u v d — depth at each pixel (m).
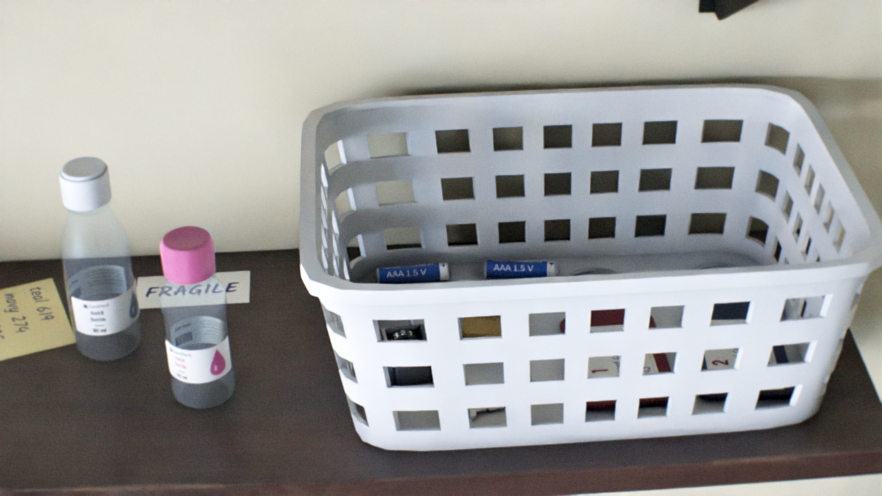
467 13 0.941
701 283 0.783
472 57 0.956
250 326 0.947
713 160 0.974
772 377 0.830
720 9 0.926
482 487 0.833
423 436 0.840
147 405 0.883
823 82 0.973
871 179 1.011
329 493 0.831
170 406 0.882
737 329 0.807
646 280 0.780
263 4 0.932
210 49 0.945
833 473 0.840
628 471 0.832
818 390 0.845
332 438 0.856
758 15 0.948
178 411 0.878
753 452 0.837
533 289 0.778
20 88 0.952
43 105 0.959
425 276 0.970
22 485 0.825
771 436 0.847
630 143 0.967
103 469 0.836
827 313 0.808
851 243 0.843
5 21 0.928
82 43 0.939
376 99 0.948
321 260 0.834
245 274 0.994
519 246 0.992
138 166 0.984
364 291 0.776
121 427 0.867
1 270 1.005
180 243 0.836
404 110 0.950
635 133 0.964
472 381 0.892
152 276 0.995
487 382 0.891
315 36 0.944
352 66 0.956
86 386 0.899
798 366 0.828
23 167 0.980
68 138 0.972
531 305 0.789
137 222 1.005
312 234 0.820
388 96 0.967
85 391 0.895
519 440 0.845
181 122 0.970
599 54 0.958
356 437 0.857
